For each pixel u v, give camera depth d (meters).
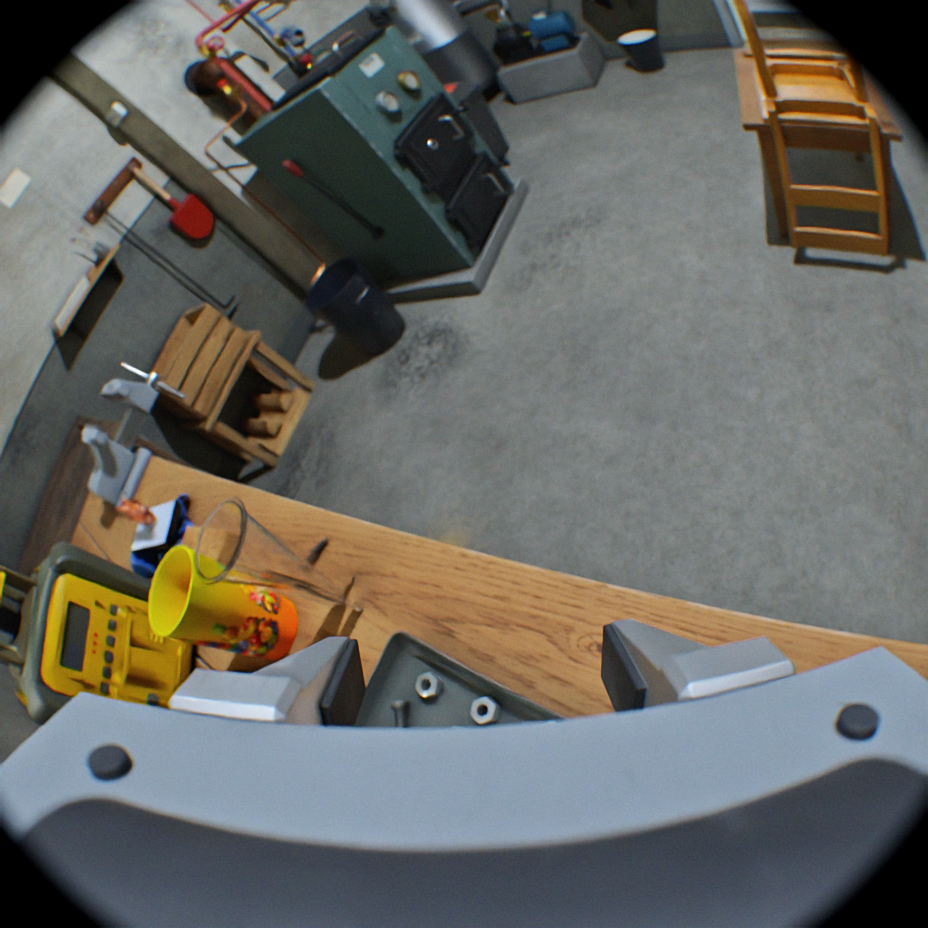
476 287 1.923
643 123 1.956
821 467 1.032
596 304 1.623
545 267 1.831
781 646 0.252
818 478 1.027
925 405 0.898
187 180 1.775
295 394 2.237
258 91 1.581
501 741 0.053
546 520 1.393
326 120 1.362
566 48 2.207
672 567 1.154
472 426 1.677
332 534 0.491
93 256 1.572
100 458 0.802
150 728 0.053
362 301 1.879
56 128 1.221
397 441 1.833
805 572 0.965
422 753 0.052
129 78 1.239
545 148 2.245
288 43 1.964
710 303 1.388
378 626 0.416
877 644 0.216
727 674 0.064
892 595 0.815
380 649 0.405
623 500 1.297
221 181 1.747
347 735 0.055
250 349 1.977
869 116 0.699
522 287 1.846
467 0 2.205
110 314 1.699
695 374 1.327
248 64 1.637
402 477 1.745
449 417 1.749
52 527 1.256
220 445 2.231
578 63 2.213
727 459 1.184
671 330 1.427
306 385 2.251
